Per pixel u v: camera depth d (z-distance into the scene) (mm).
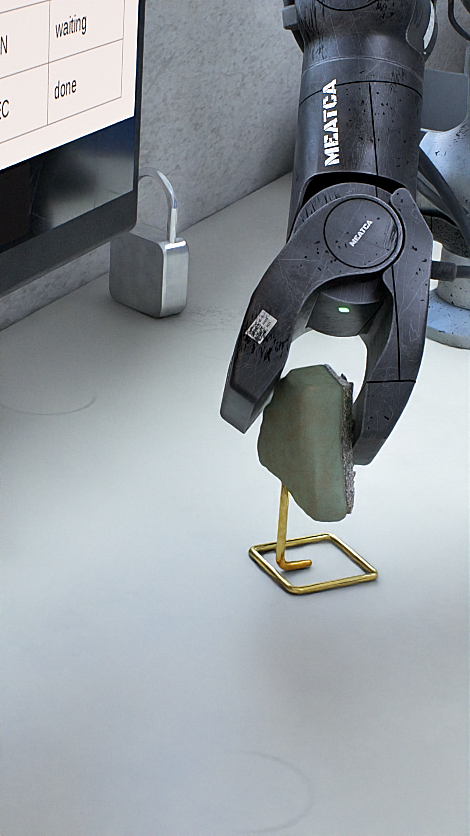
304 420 896
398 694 848
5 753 783
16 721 807
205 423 1133
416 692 850
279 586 940
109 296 1345
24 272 865
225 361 1235
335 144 928
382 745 807
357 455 924
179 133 1477
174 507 1019
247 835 739
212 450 1095
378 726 821
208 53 1496
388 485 1064
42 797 755
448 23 2073
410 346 892
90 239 921
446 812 762
